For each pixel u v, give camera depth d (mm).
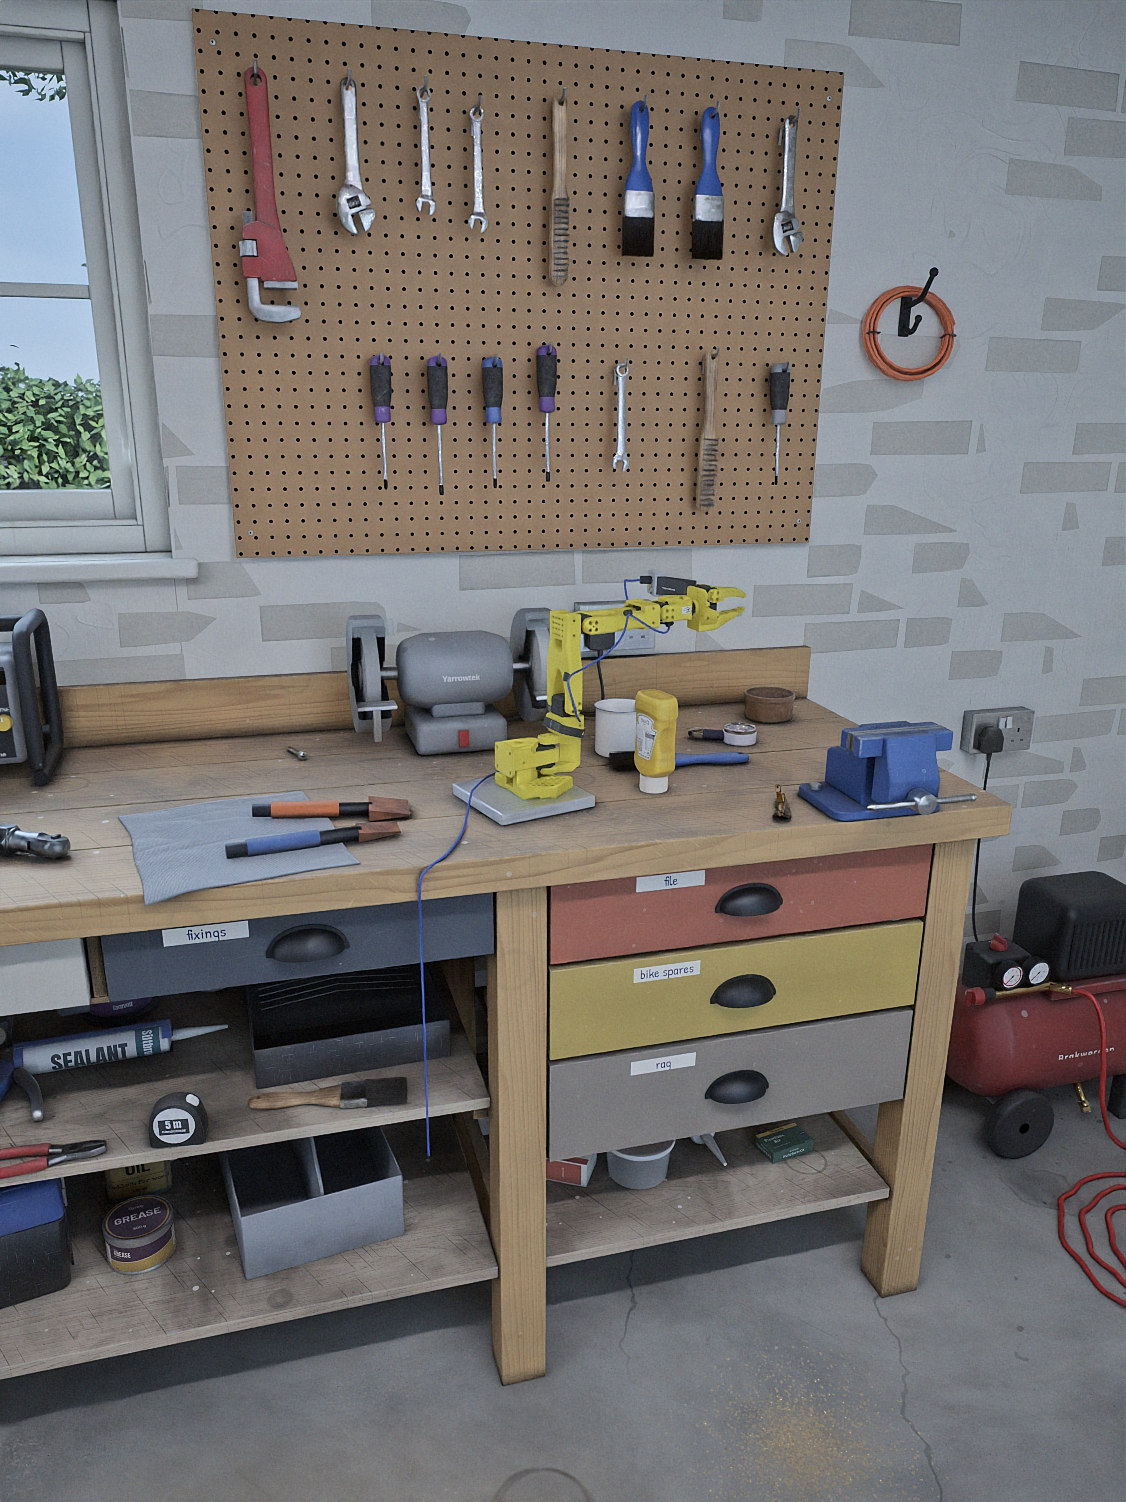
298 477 1797
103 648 1815
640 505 1970
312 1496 1543
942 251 2010
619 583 2028
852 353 2020
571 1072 1578
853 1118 2371
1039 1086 2257
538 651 1807
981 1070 2215
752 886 1566
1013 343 2102
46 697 1763
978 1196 2141
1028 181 2015
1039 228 2048
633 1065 1603
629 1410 1679
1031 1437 1642
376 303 1752
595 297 1842
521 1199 1620
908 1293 1906
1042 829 2475
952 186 1979
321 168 1675
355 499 1832
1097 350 2156
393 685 1940
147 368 1782
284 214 1679
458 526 1892
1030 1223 2071
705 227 1808
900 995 1704
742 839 1494
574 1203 1791
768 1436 1639
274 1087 1629
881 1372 1750
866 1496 1551
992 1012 2215
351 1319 1841
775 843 1511
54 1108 1576
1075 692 2387
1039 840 2482
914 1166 1821
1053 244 2065
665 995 1583
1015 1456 1612
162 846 1424
